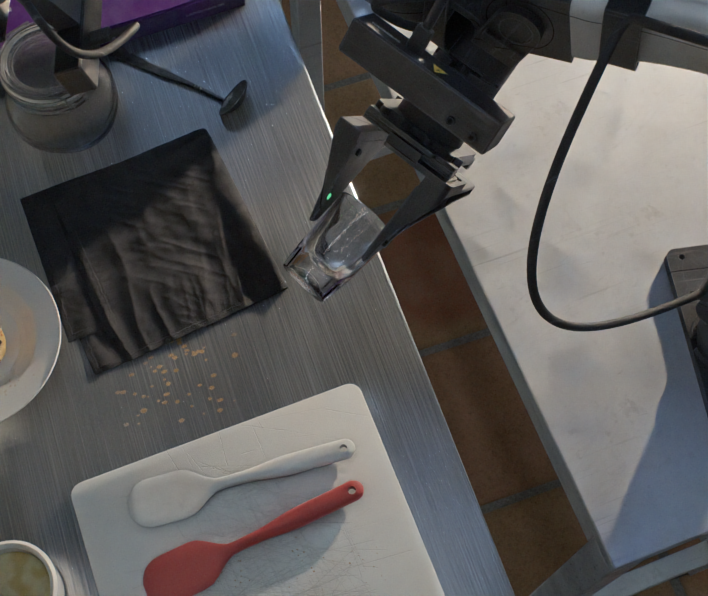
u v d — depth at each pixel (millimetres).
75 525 971
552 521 1873
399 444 1001
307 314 1052
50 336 1025
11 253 1078
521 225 1085
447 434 1005
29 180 1110
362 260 807
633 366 1026
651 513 971
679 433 1000
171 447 1000
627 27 670
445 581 952
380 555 949
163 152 1115
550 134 1126
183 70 1164
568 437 999
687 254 1061
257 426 995
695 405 1011
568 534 1864
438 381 1973
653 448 995
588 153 1118
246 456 984
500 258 1070
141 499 965
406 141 787
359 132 791
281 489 972
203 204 1095
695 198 1097
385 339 1042
